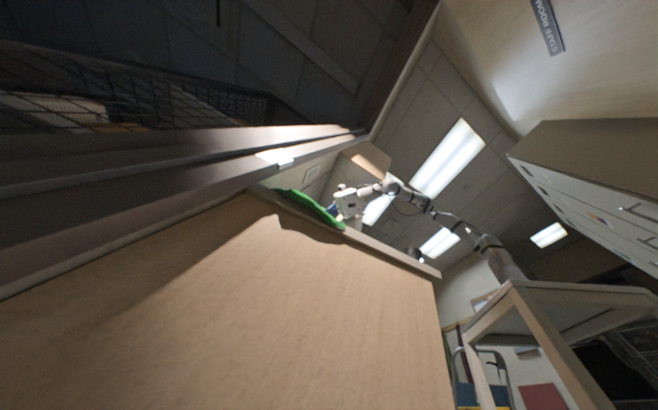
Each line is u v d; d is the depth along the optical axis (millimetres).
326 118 1849
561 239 3143
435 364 307
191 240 215
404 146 2045
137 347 142
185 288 183
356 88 1628
